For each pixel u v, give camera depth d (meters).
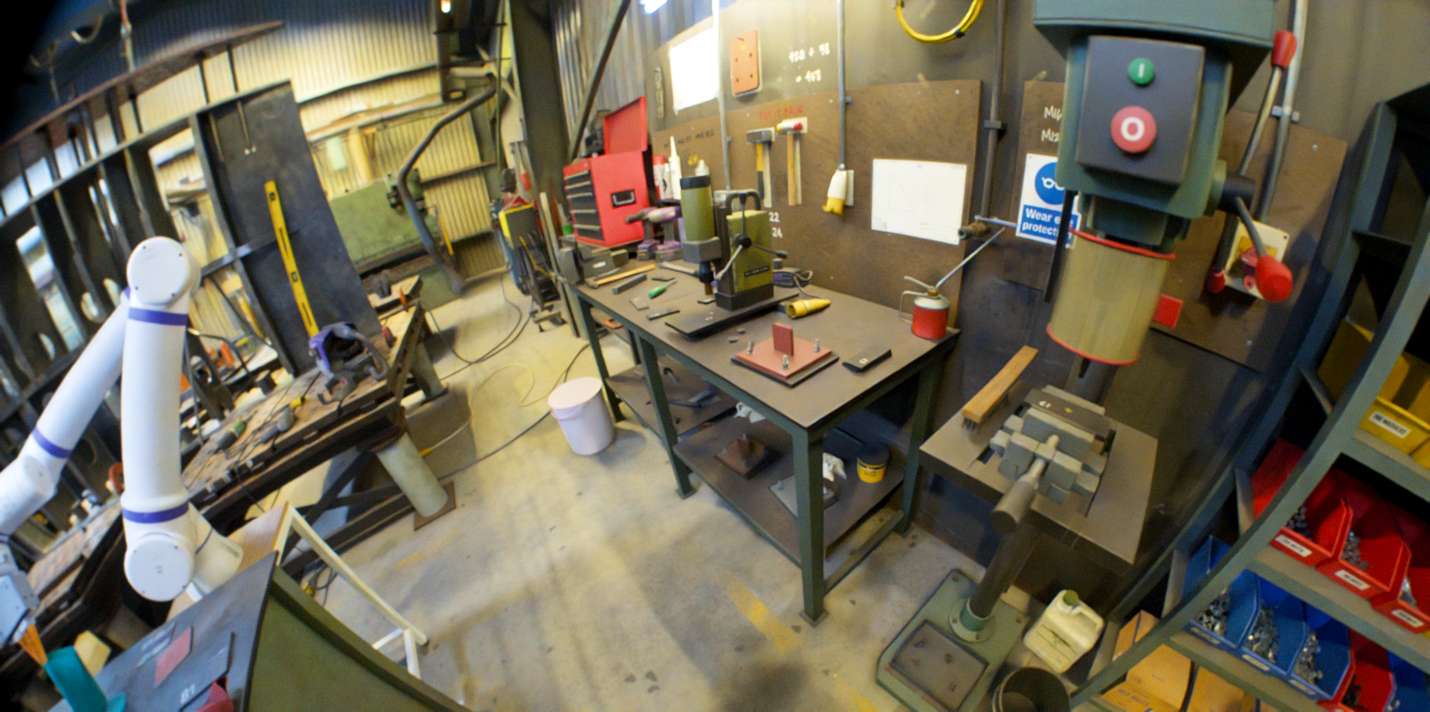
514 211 2.955
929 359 1.056
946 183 0.930
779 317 1.206
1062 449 0.494
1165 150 0.226
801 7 0.931
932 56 0.785
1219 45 0.160
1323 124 0.298
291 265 1.142
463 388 2.783
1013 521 0.380
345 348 1.392
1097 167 0.276
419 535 1.523
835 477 1.487
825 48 0.965
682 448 1.642
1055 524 0.435
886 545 1.576
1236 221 0.482
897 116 0.925
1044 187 0.766
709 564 1.514
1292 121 0.341
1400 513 0.326
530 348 3.353
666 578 1.455
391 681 0.622
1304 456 0.374
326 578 1.202
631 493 1.833
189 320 0.784
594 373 2.854
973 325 1.087
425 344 3.805
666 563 1.513
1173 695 0.707
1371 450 0.273
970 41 0.705
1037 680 0.968
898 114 0.920
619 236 2.025
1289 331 0.495
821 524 1.027
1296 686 0.432
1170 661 0.785
